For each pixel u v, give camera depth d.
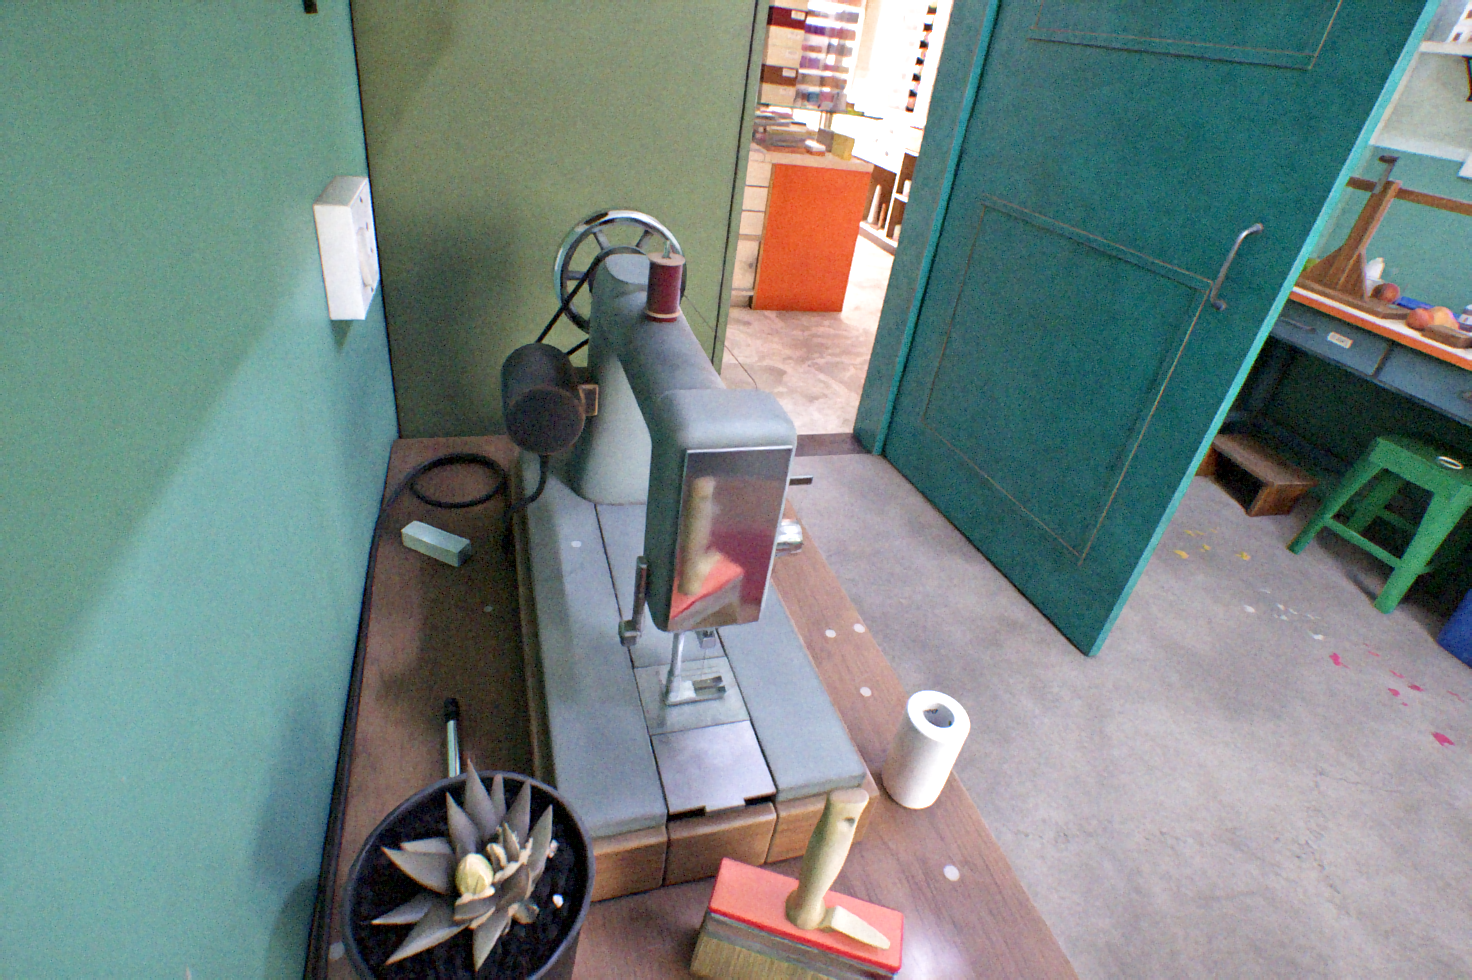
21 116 0.182
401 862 0.282
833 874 0.333
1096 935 1.193
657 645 0.514
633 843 0.402
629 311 0.523
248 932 0.307
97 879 0.199
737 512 0.373
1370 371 2.067
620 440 0.633
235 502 0.327
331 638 0.495
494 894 0.291
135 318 0.240
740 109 0.805
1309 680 1.809
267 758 0.349
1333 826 1.434
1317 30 1.174
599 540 0.607
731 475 0.359
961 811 0.510
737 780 0.429
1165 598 2.035
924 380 2.273
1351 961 1.199
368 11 0.660
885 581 1.945
